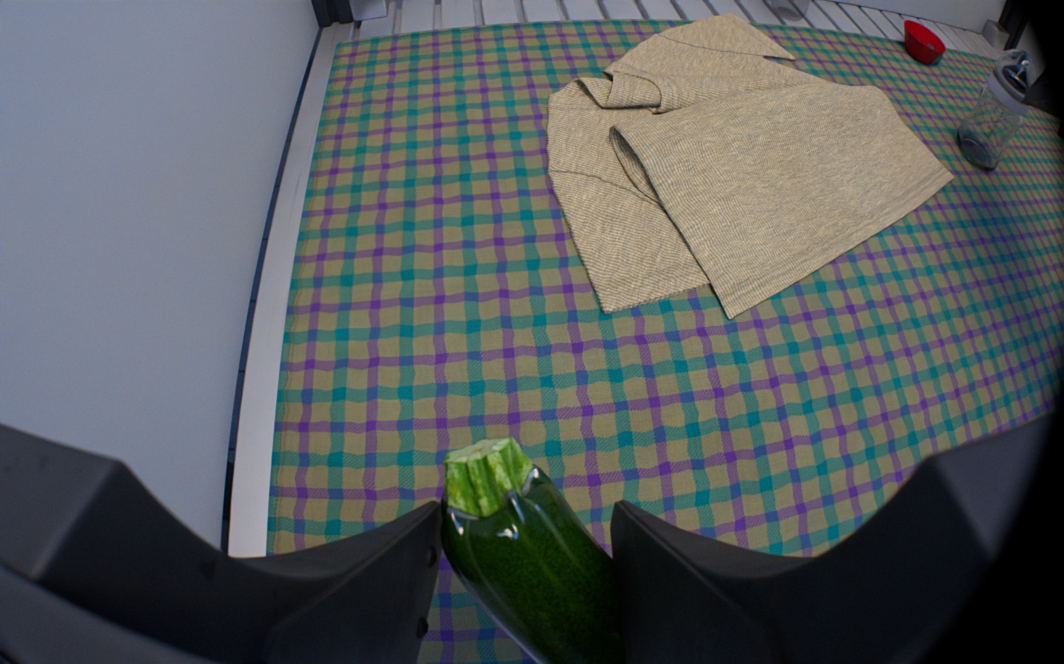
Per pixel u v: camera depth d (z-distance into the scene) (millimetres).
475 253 375
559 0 580
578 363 322
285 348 347
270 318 362
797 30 511
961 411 254
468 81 484
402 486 289
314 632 52
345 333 349
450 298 357
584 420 301
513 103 460
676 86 426
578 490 278
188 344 281
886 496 239
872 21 537
